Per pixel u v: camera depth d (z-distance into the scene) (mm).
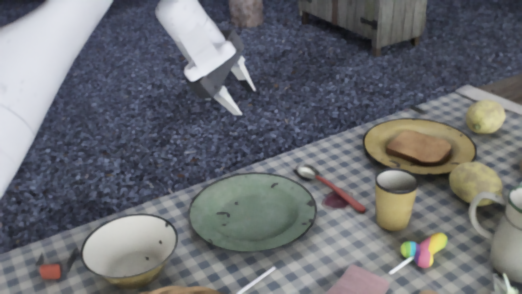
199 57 863
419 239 902
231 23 4275
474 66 3397
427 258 828
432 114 1274
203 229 915
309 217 930
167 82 3340
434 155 1085
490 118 1138
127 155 2638
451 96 1350
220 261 875
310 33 4000
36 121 438
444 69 3352
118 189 2376
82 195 2362
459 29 3946
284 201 993
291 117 2879
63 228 2153
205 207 968
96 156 2632
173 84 3323
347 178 1063
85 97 3259
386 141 1161
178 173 2464
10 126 410
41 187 2418
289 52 3700
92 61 3693
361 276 801
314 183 1052
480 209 964
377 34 3451
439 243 859
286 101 3052
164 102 3096
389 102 2996
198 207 968
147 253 892
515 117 1247
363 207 969
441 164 1080
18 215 2270
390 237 908
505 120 1236
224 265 867
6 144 408
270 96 3119
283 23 4231
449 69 3340
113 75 3477
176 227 954
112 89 3280
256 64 3531
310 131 2749
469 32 3903
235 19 4192
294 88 3203
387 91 3107
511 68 3316
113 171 2519
